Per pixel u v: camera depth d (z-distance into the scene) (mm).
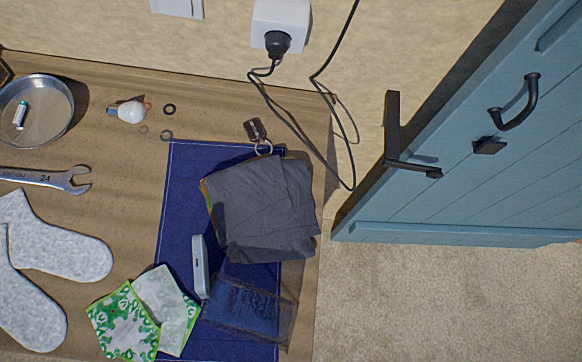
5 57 988
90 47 964
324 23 814
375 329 1687
